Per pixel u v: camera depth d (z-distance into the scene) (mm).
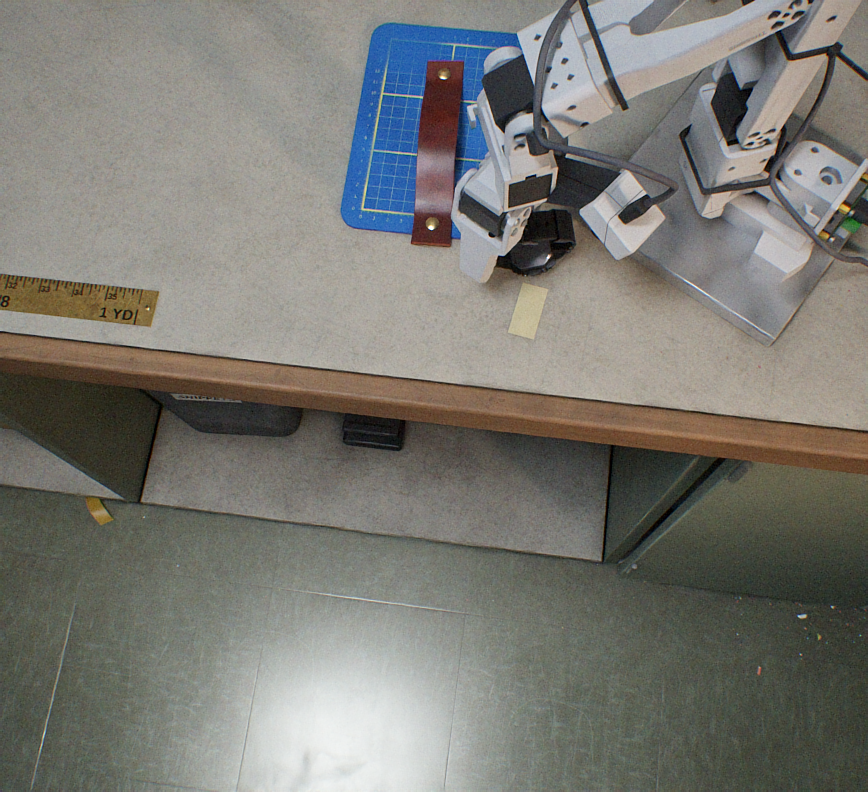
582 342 697
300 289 719
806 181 629
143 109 772
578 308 705
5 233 743
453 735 1473
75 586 1565
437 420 715
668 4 501
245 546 1573
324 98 768
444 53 771
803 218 645
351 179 741
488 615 1524
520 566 1545
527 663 1500
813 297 700
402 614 1530
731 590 1418
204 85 776
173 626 1539
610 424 678
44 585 1567
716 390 682
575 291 709
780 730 1456
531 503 1473
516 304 708
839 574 1189
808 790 1429
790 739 1451
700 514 985
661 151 724
